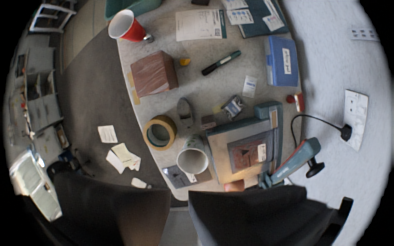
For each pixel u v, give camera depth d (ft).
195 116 1.210
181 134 1.269
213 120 1.015
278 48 0.837
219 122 1.228
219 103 1.170
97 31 2.660
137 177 4.566
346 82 0.437
